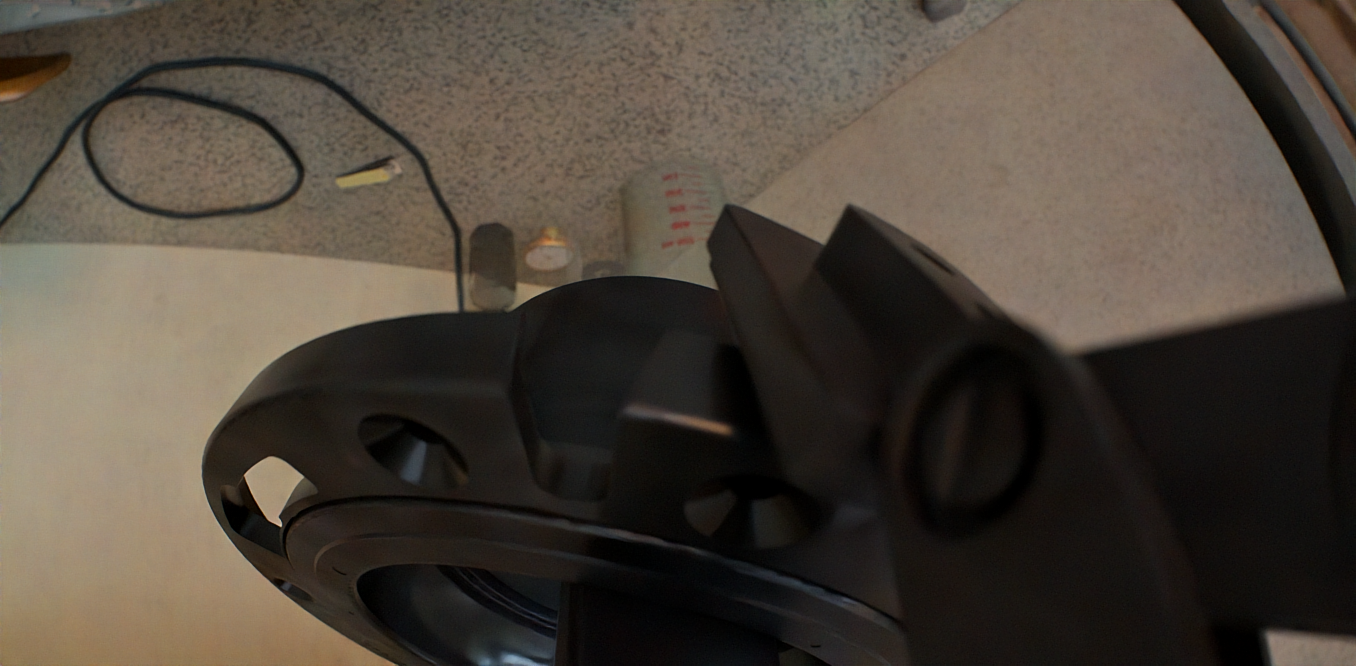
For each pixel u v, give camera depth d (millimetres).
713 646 72
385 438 61
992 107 261
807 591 60
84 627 300
